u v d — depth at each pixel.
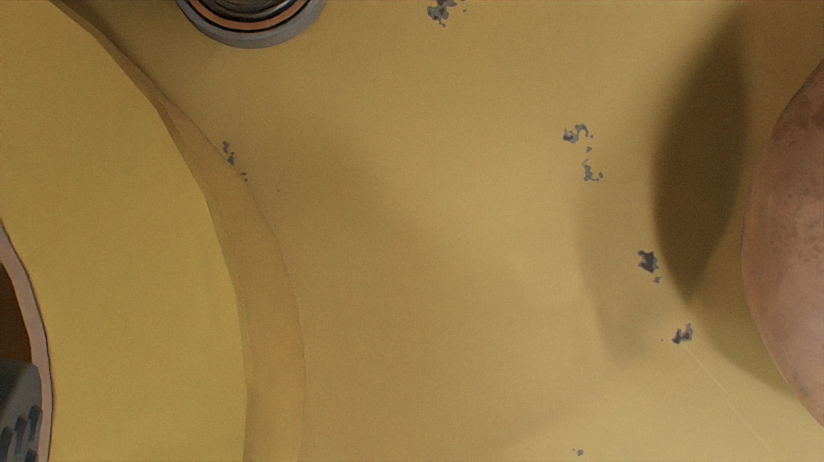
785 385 0.224
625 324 0.225
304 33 0.229
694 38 0.229
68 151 0.152
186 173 0.152
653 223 0.226
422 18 0.229
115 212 0.151
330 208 0.227
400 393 0.224
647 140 0.227
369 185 0.227
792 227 0.183
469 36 0.229
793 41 0.229
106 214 0.151
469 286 0.225
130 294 0.151
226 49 0.229
